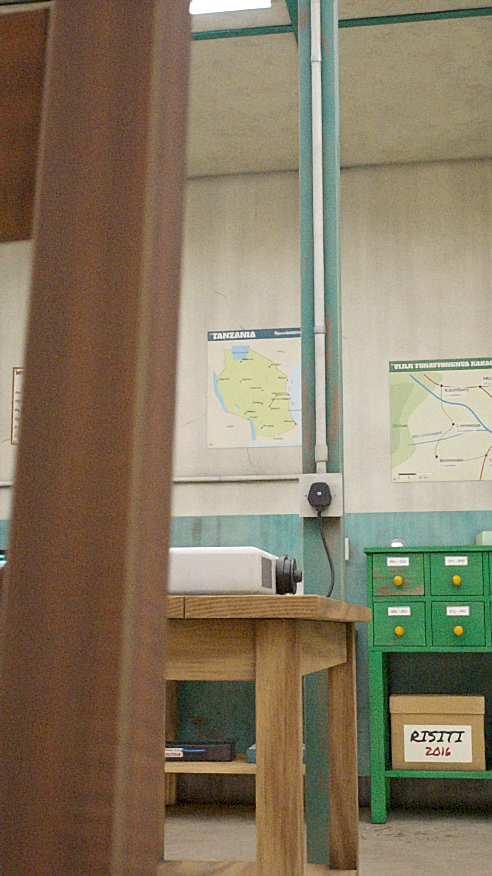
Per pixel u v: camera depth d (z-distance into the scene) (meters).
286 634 1.413
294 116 4.541
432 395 4.826
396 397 4.849
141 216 0.343
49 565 0.320
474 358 4.821
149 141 0.349
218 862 2.226
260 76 4.213
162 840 2.250
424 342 4.867
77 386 0.333
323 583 2.392
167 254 0.356
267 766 1.392
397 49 4.020
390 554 4.357
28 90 0.374
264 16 3.801
